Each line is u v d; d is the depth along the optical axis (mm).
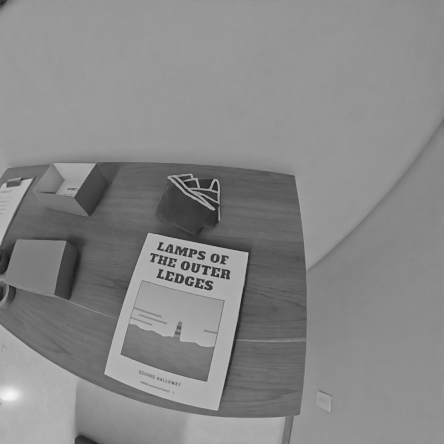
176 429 666
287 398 202
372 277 474
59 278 253
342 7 139
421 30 108
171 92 313
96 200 376
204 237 345
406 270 339
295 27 189
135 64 261
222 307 256
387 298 387
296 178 468
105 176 424
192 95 318
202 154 442
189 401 183
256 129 369
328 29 177
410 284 315
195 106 338
